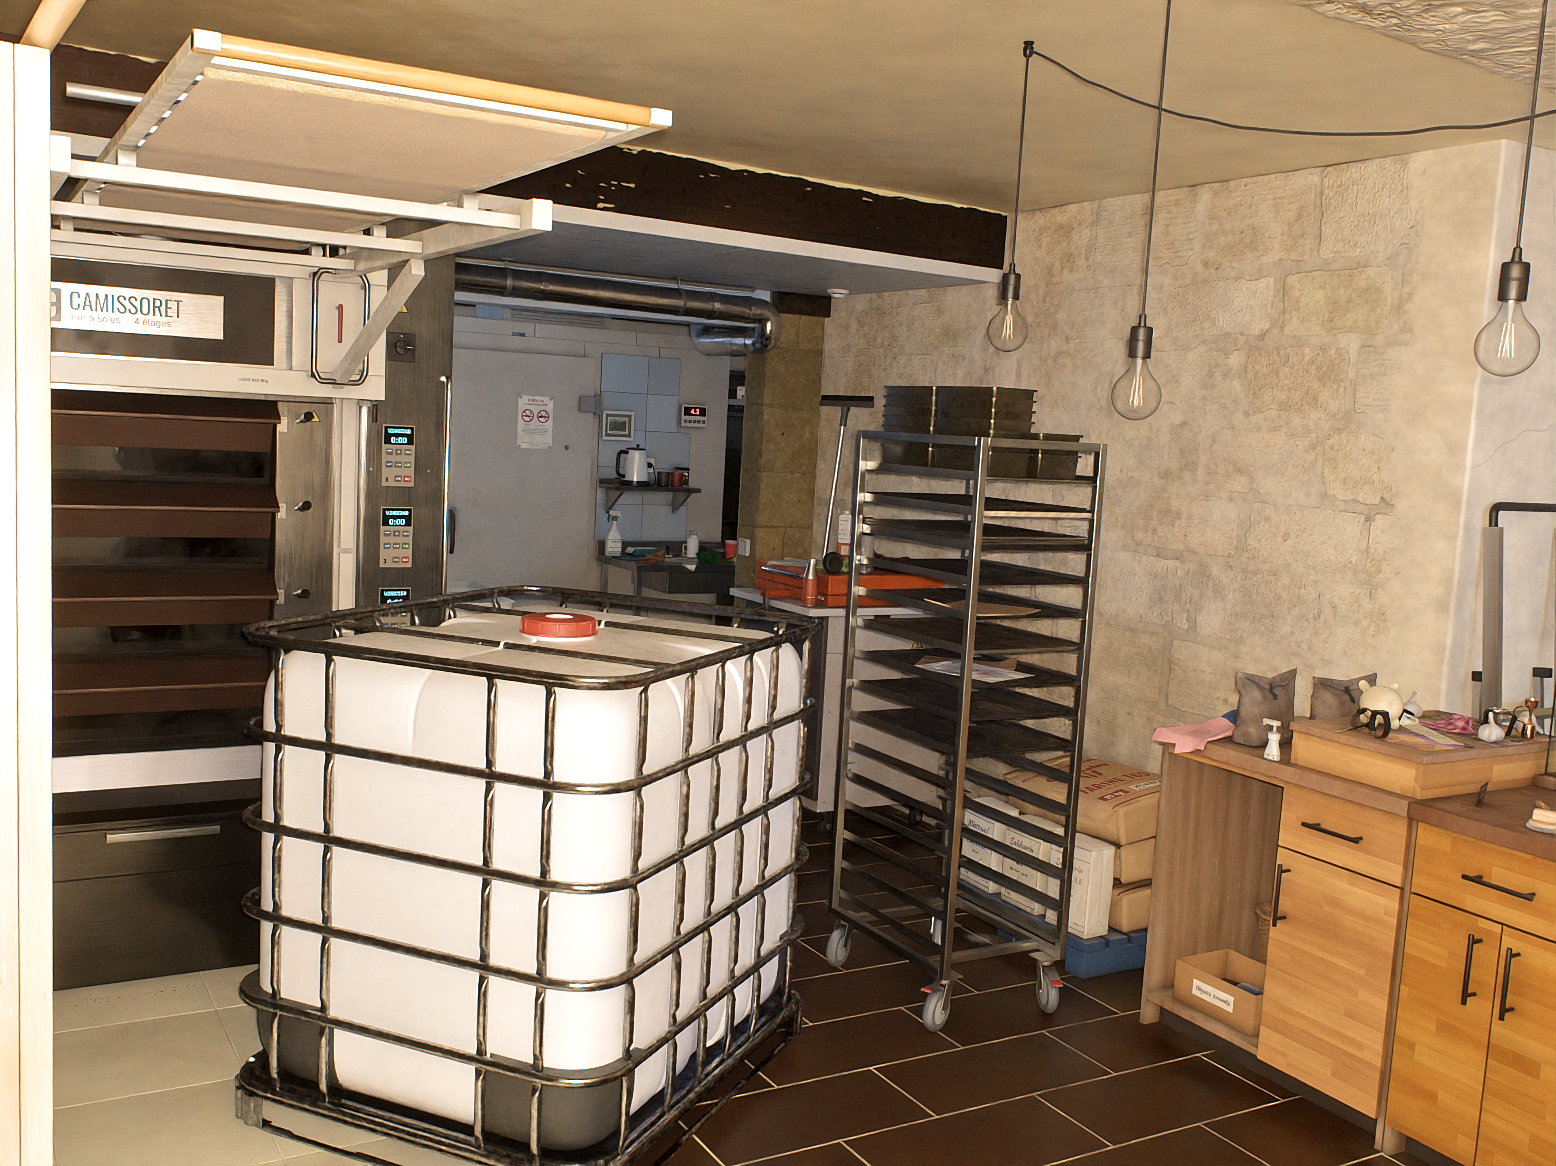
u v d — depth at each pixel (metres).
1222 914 4.401
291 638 3.199
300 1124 3.428
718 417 8.835
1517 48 2.912
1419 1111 3.471
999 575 4.313
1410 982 3.488
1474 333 4.079
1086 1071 3.951
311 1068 3.341
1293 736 3.806
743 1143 3.454
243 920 4.288
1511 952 3.222
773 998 4.083
